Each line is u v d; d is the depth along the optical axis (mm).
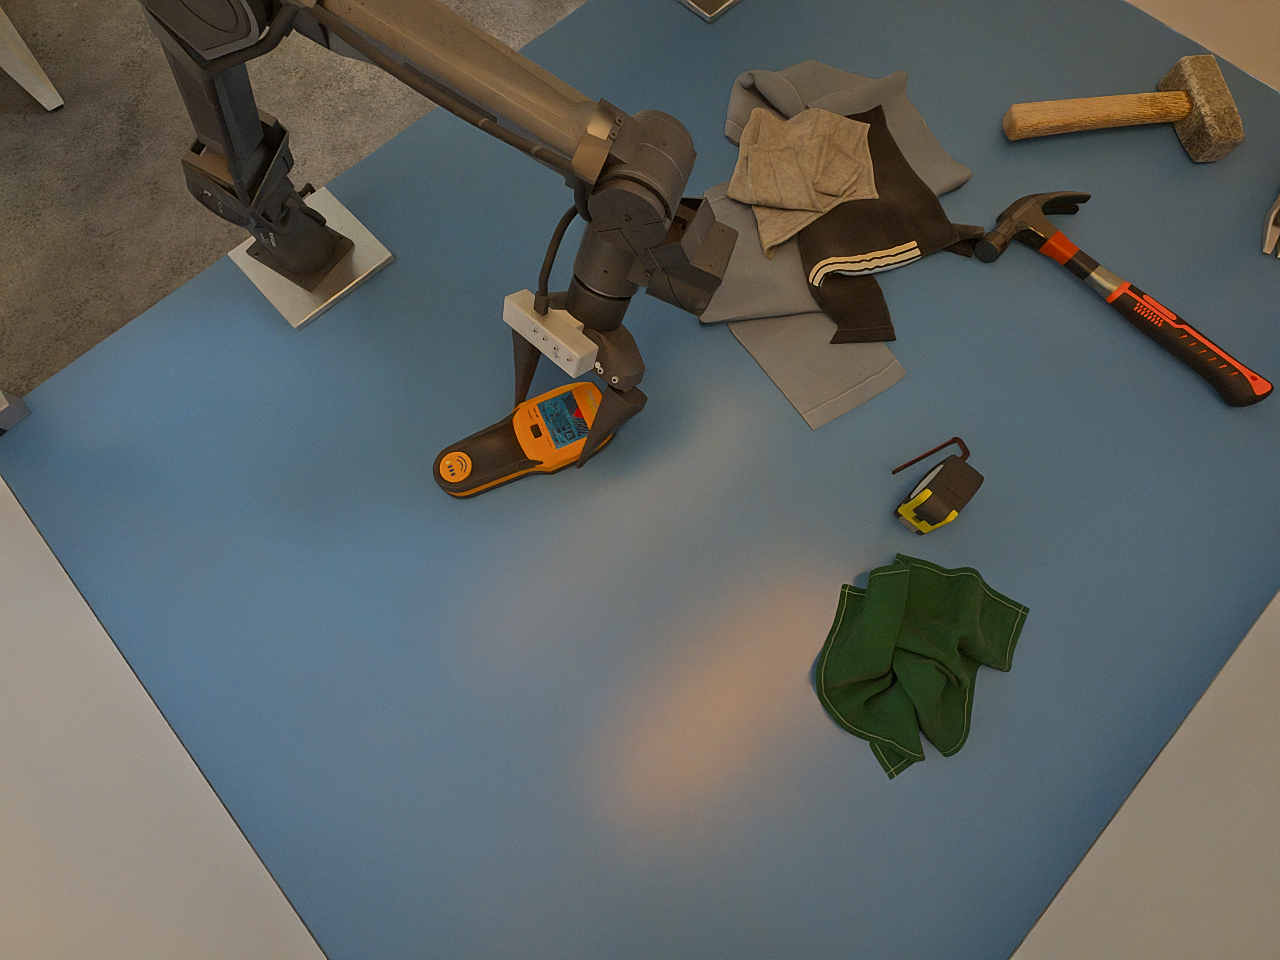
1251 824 443
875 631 559
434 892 536
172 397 680
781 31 830
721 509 634
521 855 544
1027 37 821
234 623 607
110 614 611
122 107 1826
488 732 574
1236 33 780
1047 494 635
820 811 551
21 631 521
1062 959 478
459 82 375
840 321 688
